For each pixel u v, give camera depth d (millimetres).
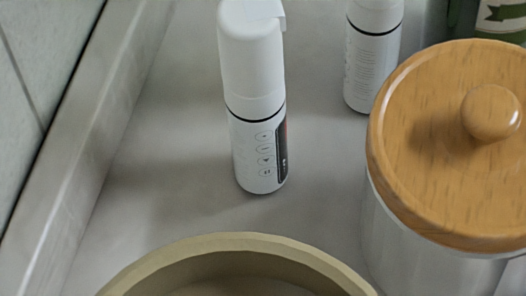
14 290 454
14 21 438
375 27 482
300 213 524
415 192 415
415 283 462
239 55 422
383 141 428
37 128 491
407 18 582
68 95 505
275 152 495
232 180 535
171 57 574
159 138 549
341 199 527
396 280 474
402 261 454
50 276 484
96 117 501
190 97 561
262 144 483
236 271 368
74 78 510
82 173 498
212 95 561
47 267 478
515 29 502
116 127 534
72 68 518
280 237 353
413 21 581
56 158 487
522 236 404
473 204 412
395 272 468
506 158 421
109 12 529
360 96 535
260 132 474
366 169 451
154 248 517
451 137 427
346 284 343
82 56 517
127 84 536
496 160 420
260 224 522
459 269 432
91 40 521
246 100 451
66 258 502
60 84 507
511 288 457
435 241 416
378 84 524
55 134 494
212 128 551
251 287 373
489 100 410
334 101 556
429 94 438
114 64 513
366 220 474
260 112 459
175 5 587
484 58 446
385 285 491
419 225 415
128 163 542
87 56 516
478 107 409
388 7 470
